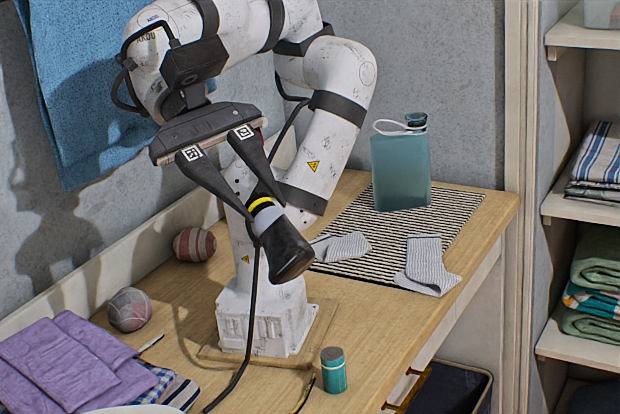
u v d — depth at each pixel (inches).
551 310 74.20
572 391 85.60
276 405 42.71
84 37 44.25
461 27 60.10
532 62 57.78
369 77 41.27
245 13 38.69
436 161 66.31
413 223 59.52
